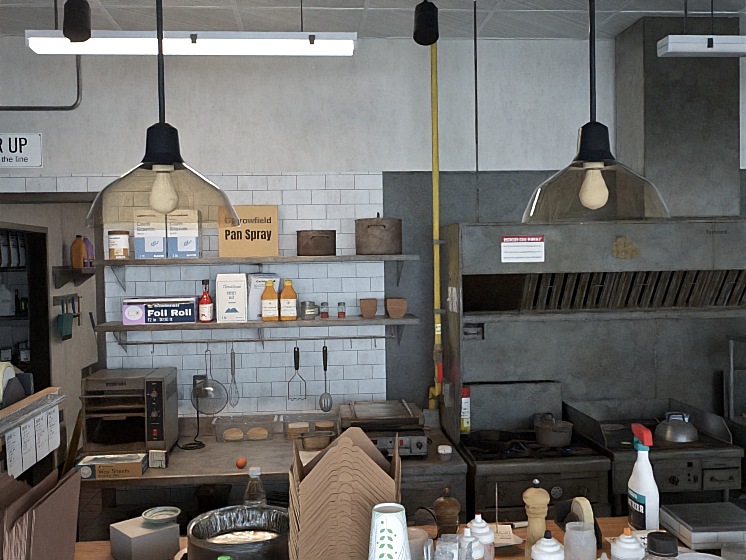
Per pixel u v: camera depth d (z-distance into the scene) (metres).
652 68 3.686
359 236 3.759
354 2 3.412
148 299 3.650
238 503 3.807
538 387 3.914
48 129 3.837
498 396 3.897
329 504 1.336
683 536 1.909
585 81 4.067
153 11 3.487
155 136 1.445
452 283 3.569
